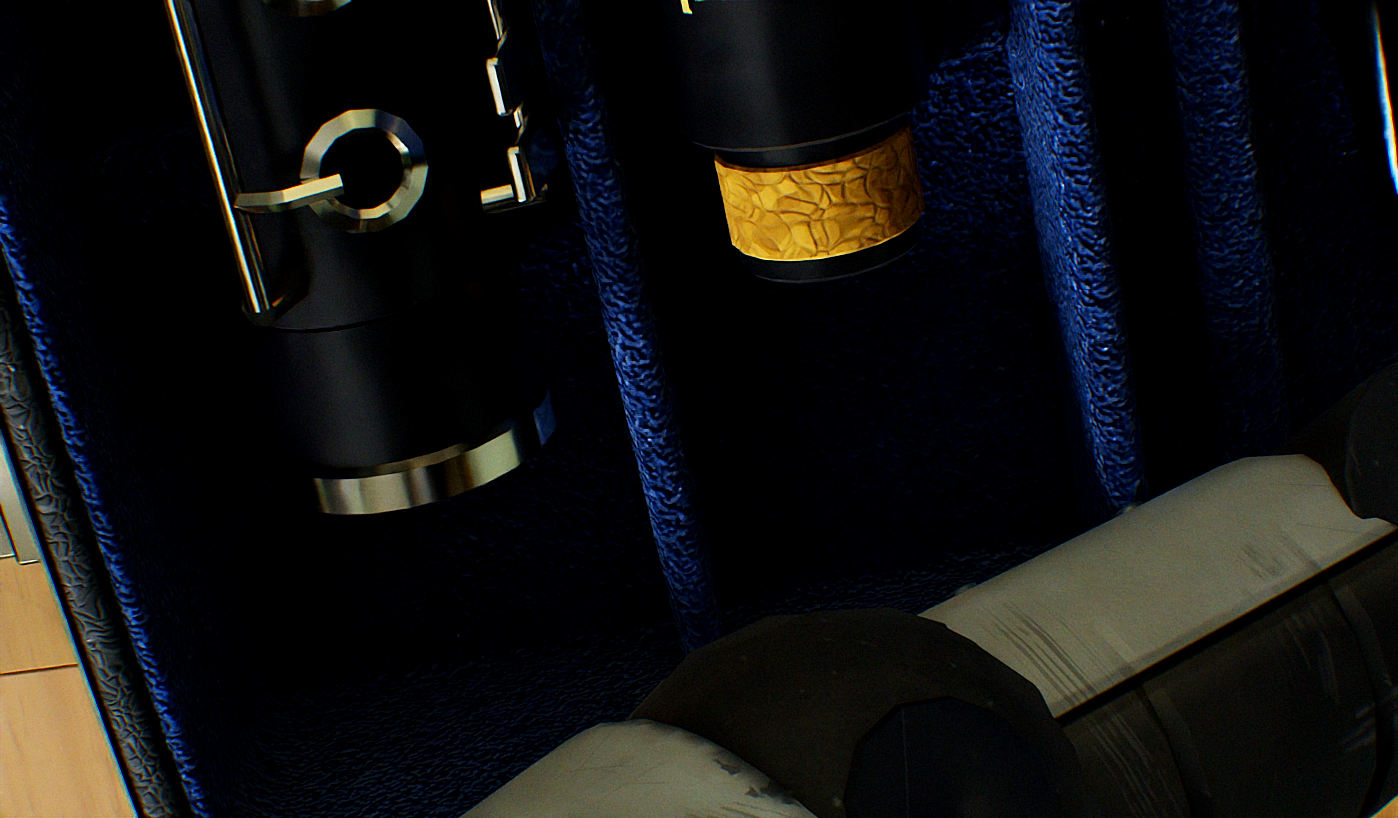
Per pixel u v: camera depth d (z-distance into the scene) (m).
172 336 0.300
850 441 0.314
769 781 0.125
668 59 0.262
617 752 0.128
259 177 0.253
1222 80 0.284
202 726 0.284
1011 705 0.132
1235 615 0.142
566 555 0.317
